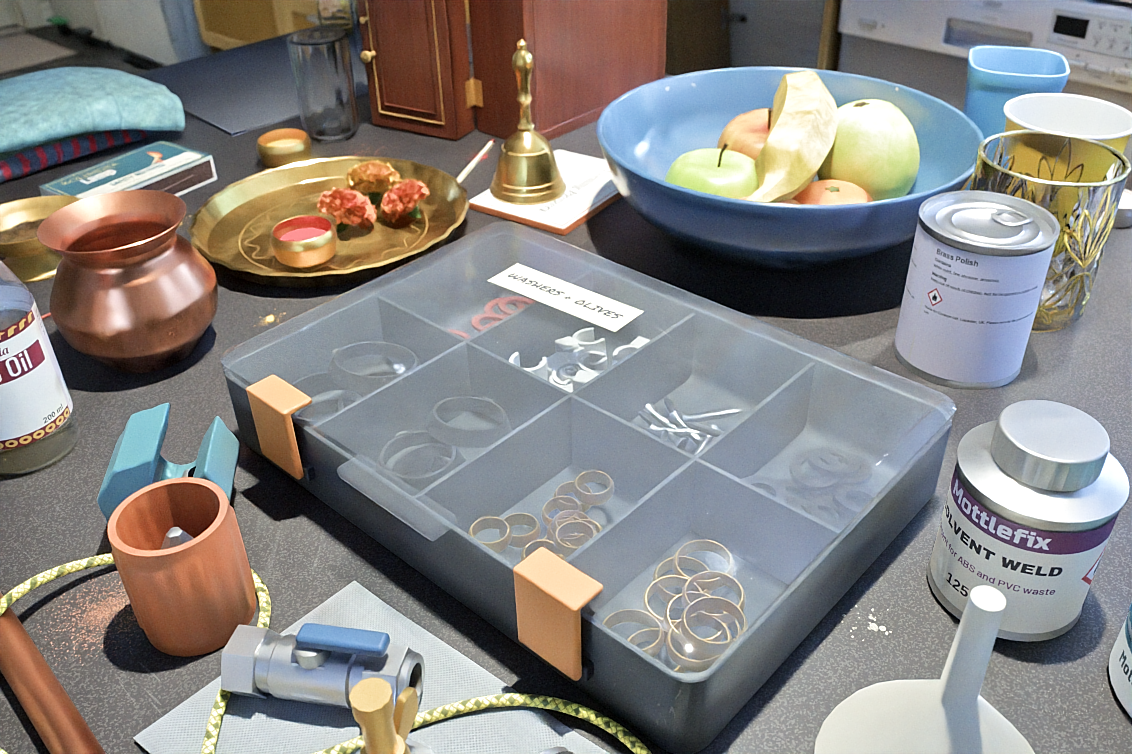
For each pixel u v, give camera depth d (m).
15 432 0.480
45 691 0.369
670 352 0.473
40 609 0.422
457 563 0.401
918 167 0.671
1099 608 0.409
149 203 0.573
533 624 0.361
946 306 0.518
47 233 0.539
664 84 0.738
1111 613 0.407
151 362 0.558
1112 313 0.599
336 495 0.454
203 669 0.394
